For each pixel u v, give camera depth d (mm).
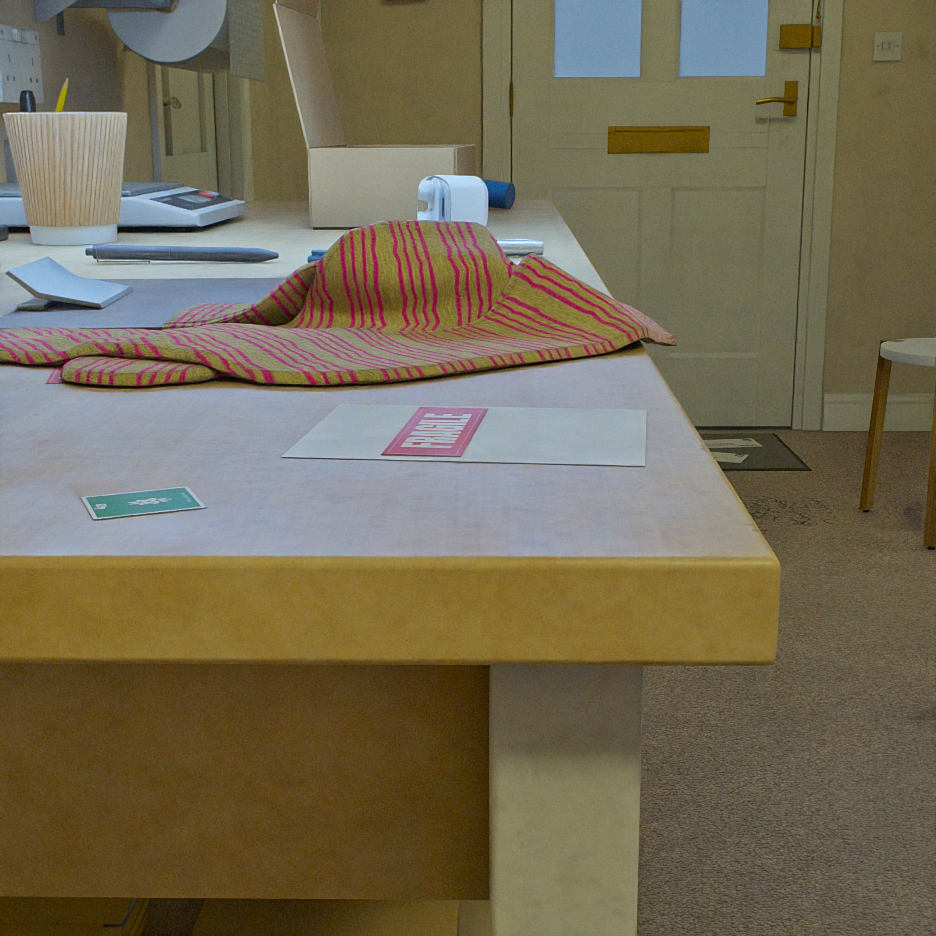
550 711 365
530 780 370
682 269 4485
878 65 4318
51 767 418
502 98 4370
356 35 4336
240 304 734
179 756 416
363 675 409
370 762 415
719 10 4306
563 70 4360
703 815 2046
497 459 431
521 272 662
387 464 428
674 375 4564
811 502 3719
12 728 416
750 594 335
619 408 509
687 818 2038
